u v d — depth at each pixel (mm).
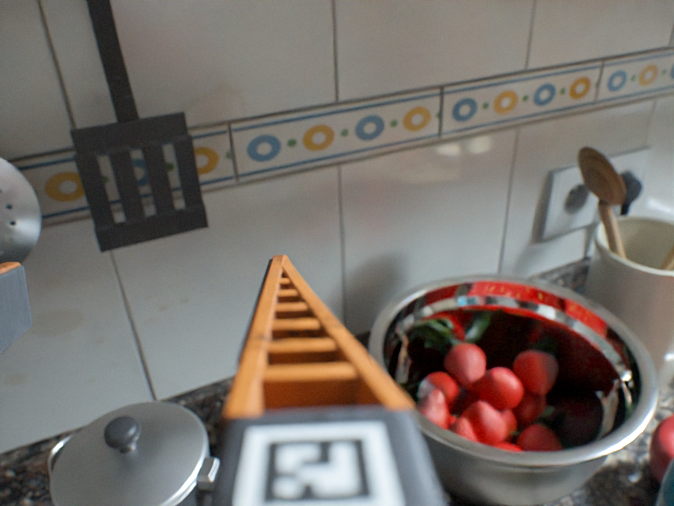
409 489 51
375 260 563
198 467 328
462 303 564
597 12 539
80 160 357
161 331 492
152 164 379
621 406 463
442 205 568
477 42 496
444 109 513
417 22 462
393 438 59
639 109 631
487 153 562
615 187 466
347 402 76
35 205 371
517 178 597
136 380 505
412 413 66
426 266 598
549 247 675
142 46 381
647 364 445
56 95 372
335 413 64
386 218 544
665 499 337
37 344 448
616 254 545
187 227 414
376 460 55
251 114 437
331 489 51
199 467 329
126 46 376
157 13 375
